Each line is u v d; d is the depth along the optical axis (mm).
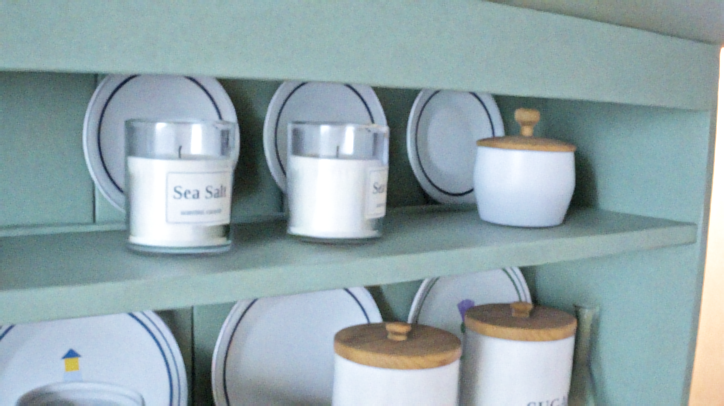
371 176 639
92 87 684
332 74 556
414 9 592
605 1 692
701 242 872
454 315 962
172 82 717
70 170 681
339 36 556
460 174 933
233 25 507
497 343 795
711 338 1437
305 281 568
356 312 867
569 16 695
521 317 829
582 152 991
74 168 683
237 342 785
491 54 643
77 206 689
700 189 867
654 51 777
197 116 737
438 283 936
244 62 515
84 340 699
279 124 782
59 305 465
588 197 987
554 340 791
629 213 938
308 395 842
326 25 548
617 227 817
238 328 782
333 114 828
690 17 771
